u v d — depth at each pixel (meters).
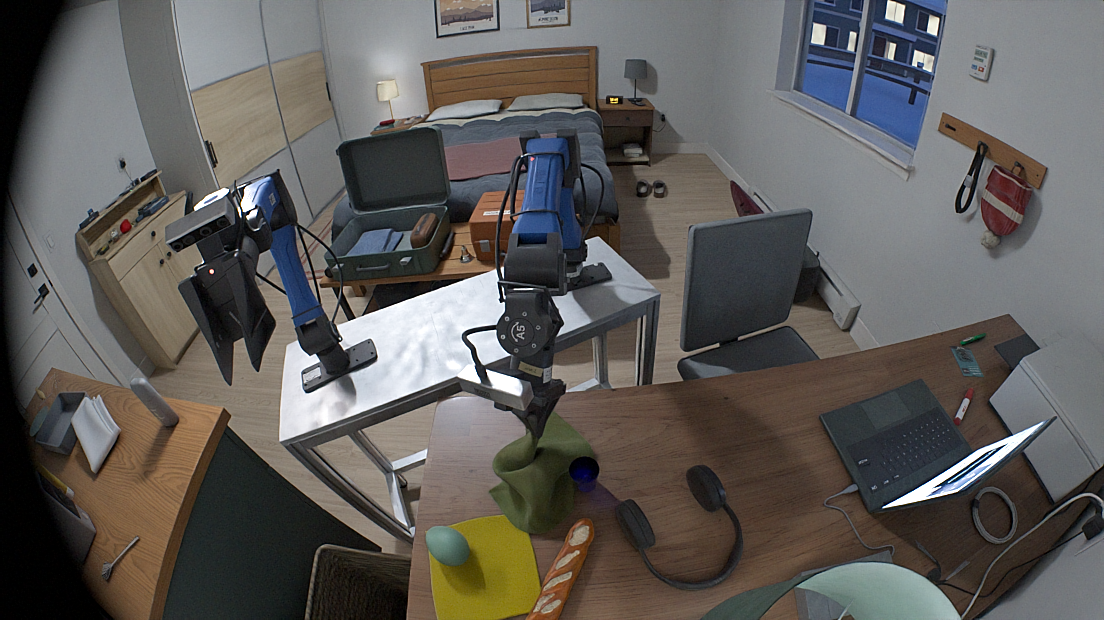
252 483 0.489
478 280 0.976
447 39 2.995
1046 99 0.675
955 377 0.740
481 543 0.488
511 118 2.884
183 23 0.998
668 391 0.753
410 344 0.783
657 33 3.273
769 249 1.088
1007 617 0.240
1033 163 0.771
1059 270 0.724
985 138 0.952
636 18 3.164
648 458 0.633
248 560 0.393
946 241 1.230
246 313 0.276
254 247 0.361
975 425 0.622
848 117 1.914
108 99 0.779
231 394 1.338
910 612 0.188
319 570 0.545
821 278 2.086
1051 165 0.713
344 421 0.611
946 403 0.683
